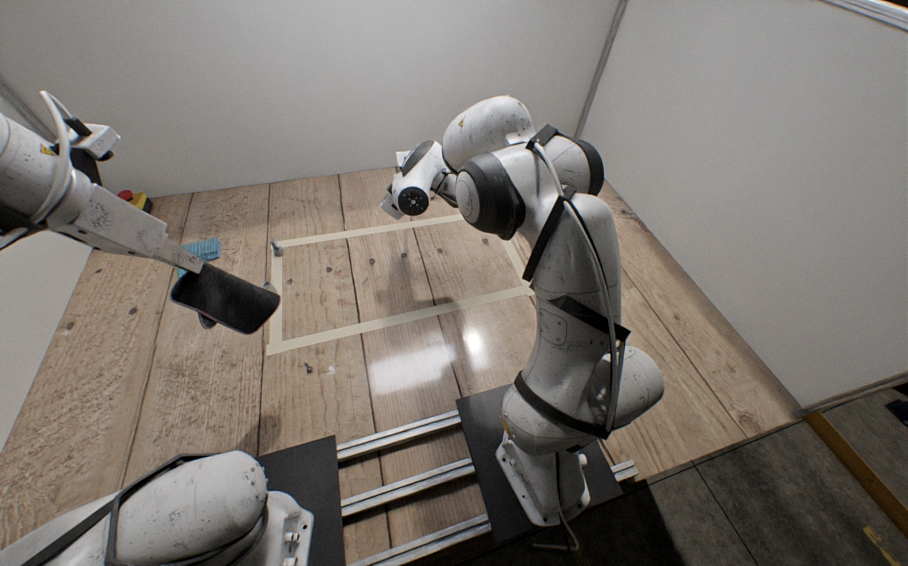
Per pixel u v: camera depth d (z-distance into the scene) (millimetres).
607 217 392
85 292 995
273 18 957
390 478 757
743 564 1431
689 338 1016
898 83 637
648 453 818
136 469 740
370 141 1320
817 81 746
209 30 937
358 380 884
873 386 747
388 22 1041
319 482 714
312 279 1067
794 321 884
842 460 1689
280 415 823
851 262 753
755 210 920
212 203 1245
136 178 1178
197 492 375
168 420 802
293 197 1289
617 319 429
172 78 995
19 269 860
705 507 1548
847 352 791
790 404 911
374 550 681
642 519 1507
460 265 1135
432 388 883
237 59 1005
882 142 672
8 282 829
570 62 1307
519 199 413
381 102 1219
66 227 336
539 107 1419
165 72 980
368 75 1139
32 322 864
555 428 445
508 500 713
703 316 1066
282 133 1203
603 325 413
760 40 831
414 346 950
